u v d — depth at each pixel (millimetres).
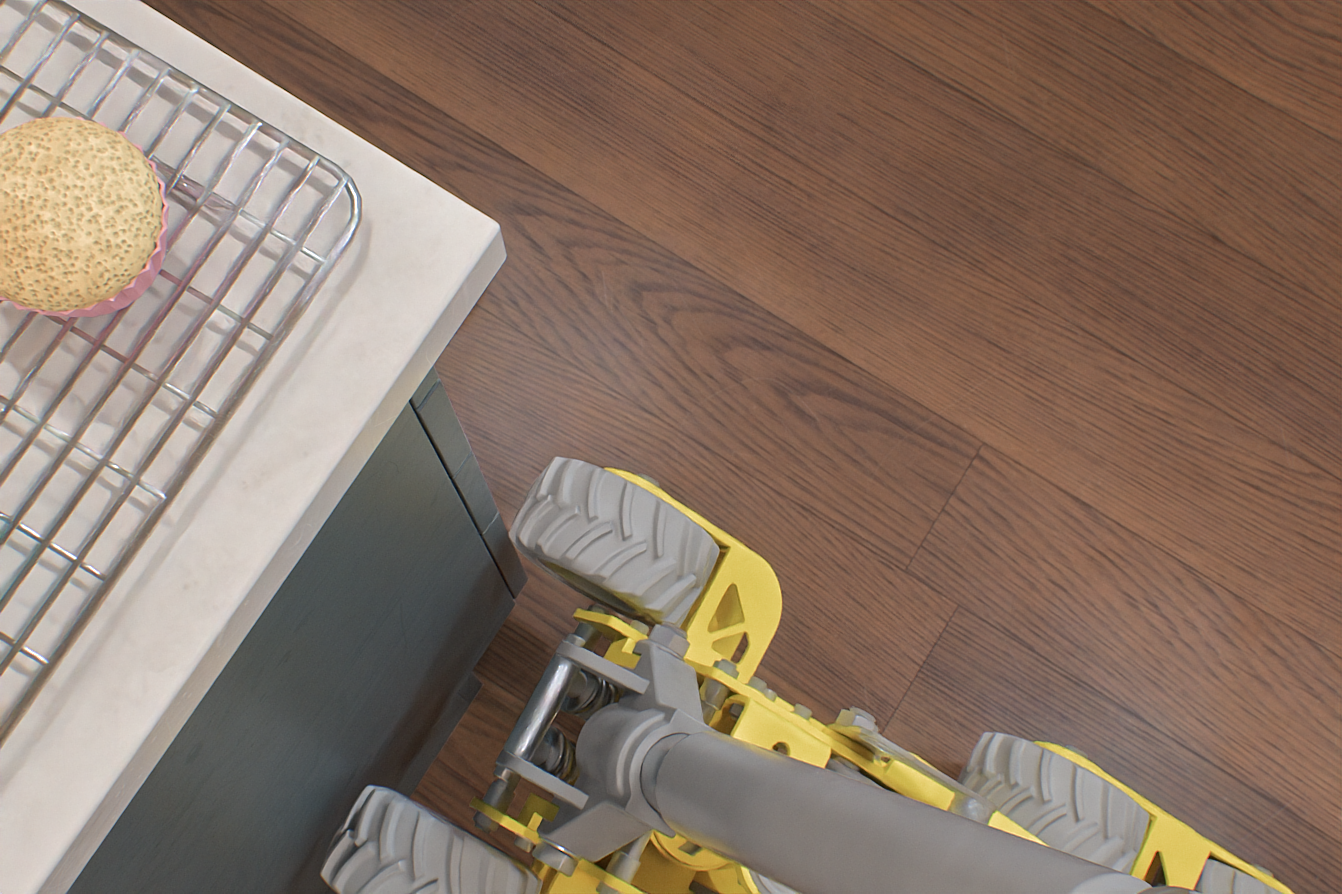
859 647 1591
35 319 701
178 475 672
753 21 1712
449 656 1350
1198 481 1623
